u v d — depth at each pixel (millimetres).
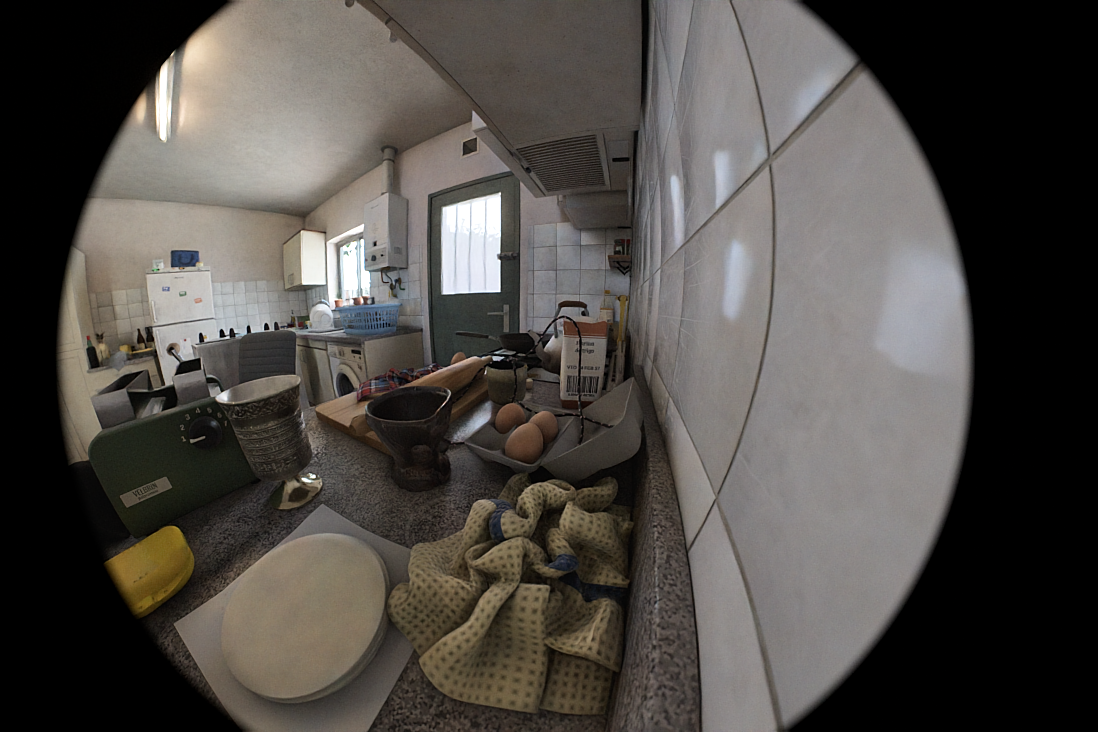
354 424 268
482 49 209
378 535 173
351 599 102
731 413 91
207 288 1392
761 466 60
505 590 112
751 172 65
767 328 69
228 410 134
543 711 61
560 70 248
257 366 967
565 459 215
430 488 238
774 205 56
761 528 50
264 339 983
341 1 355
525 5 141
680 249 204
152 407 131
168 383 1124
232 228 1766
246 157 1088
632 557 145
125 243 759
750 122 55
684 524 114
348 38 544
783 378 56
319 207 2385
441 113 1261
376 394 436
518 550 136
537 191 950
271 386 201
